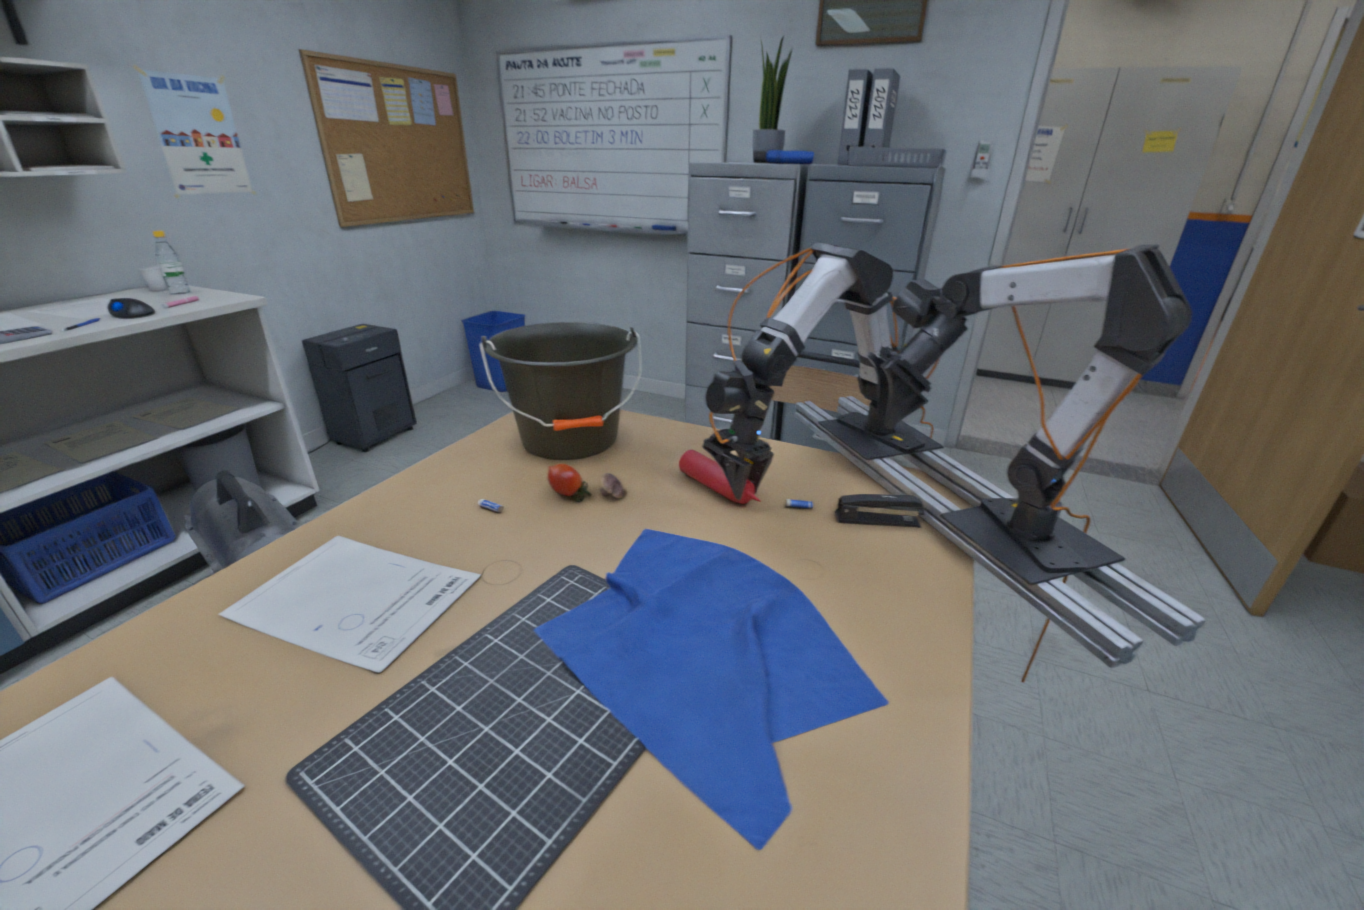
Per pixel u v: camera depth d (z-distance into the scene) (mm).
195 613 824
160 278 2093
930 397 3018
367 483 2655
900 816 584
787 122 2756
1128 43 3190
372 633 795
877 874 535
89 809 570
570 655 750
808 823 577
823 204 2223
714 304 2581
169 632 790
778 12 2582
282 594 861
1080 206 3450
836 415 2562
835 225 2237
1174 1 3043
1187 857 1253
